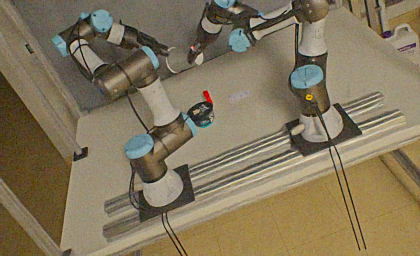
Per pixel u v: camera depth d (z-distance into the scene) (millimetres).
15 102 4724
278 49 2027
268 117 1679
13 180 3558
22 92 3086
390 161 2349
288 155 1429
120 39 1526
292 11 1223
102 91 1292
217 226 2431
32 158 3713
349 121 1435
